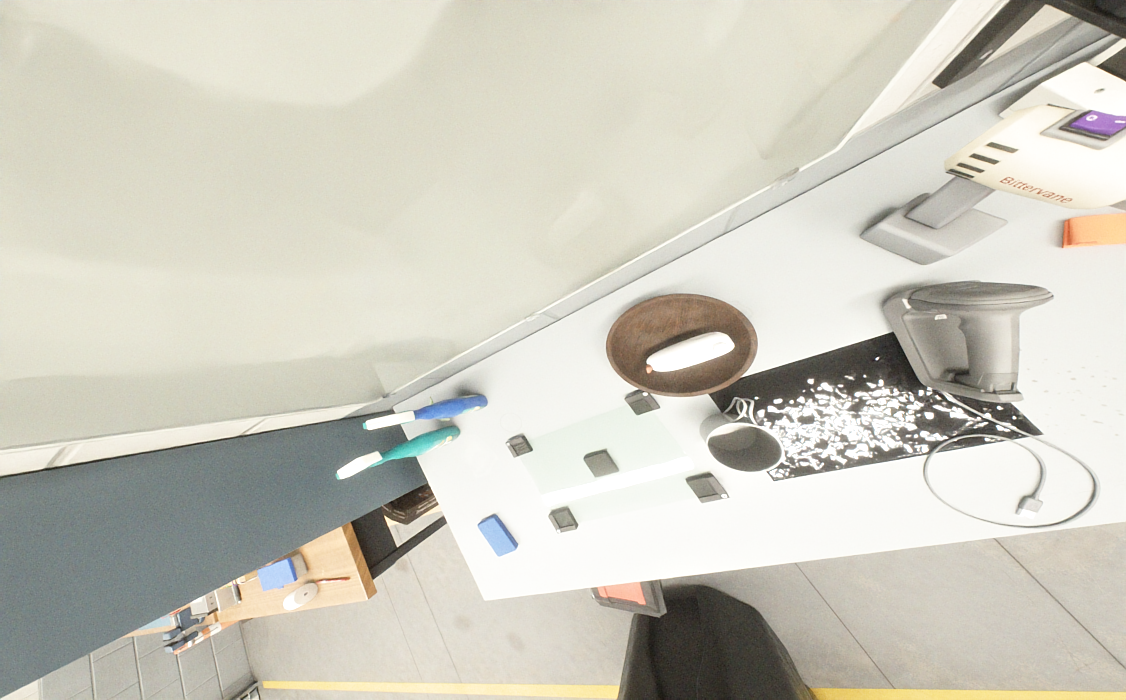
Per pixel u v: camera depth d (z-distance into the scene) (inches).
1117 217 13.88
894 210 17.39
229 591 47.61
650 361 20.47
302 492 24.24
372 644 84.50
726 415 18.81
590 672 58.51
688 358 18.84
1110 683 33.88
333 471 27.06
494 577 27.85
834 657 43.71
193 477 20.04
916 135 17.13
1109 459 14.01
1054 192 10.71
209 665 105.22
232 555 19.19
